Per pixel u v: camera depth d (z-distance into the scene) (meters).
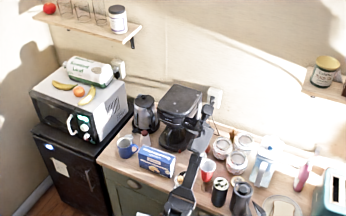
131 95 2.119
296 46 1.394
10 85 1.916
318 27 1.299
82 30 1.659
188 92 1.669
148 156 1.572
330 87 1.307
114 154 1.738
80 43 2.020
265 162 1.465
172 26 1.621
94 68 1.735
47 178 2.521
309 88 1.301
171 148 1.728
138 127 1.838
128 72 1.989
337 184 1.413
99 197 2.049
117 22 1.580
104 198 2.043
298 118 1.630
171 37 1.667
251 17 1.403
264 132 1.794
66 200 2.375
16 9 1.783
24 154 2.210
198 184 1.596
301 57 1.415
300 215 1.452
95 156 1.763
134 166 1.678
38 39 2.012
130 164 1.688
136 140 1.815
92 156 1.758
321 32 1.306
